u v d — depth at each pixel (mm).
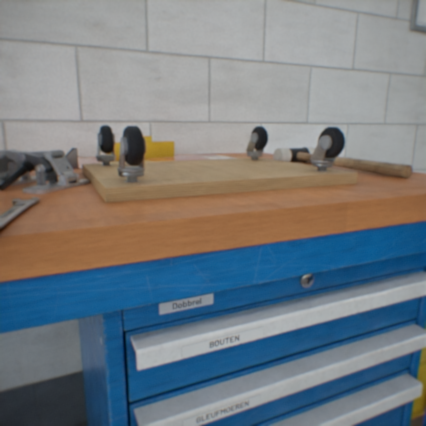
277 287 497
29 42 953
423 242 535
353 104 1431
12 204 425
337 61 1358
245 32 1188
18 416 1153
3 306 319
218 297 462
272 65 1252
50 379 1169
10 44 937
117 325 414
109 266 350
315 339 552
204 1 1113
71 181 545
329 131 575
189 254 378
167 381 460
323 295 530
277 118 1305
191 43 1124
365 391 622
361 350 568
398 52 1468
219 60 1172
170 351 414
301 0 1245
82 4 984
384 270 580
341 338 576
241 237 399
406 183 601
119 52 1046
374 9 1376
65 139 1037
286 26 1243
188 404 456
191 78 1148
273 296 498
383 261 574
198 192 485
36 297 328
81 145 1058
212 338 434
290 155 877
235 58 1193
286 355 535
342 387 602
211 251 388
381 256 504
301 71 1304
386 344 584
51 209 401
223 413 466
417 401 1263
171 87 1128
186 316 448
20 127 986
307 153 872
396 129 1554
